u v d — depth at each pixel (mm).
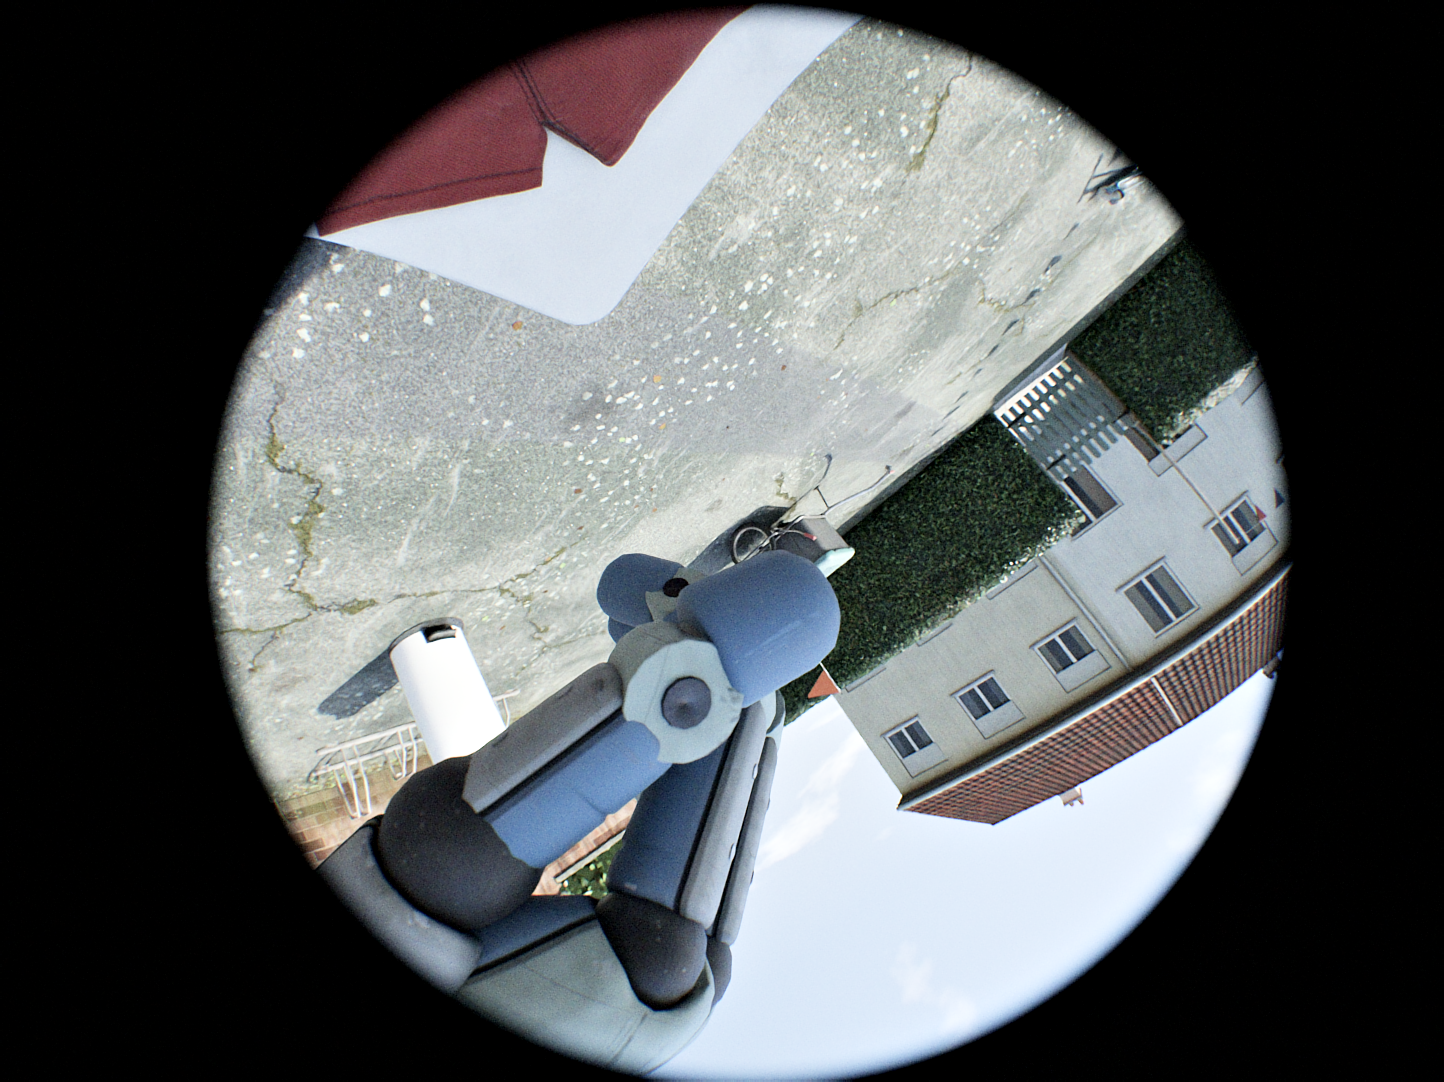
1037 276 2809
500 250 338
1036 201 2044
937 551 5503
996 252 2267
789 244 1486
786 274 1600
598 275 409
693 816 56
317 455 1098
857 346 2302
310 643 1656
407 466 1324
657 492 2360
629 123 289
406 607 1883
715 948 59
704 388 1881
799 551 3339
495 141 267
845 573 6095
